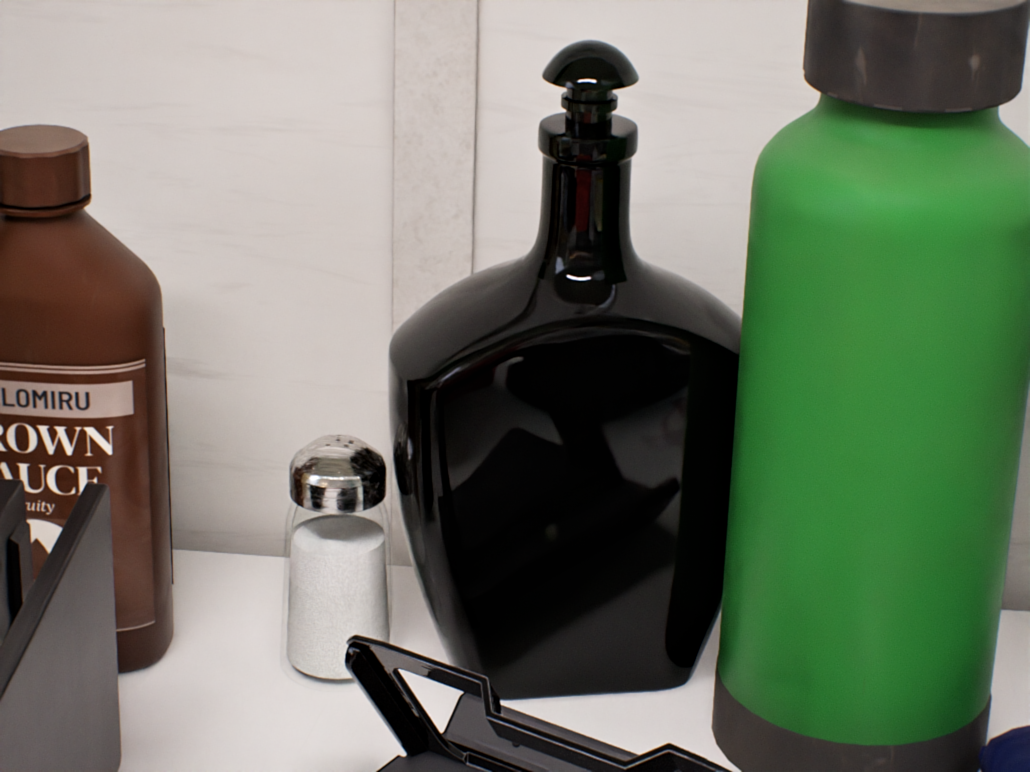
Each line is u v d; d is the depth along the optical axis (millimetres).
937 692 751
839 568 731
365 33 841
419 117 849
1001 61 686
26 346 775
